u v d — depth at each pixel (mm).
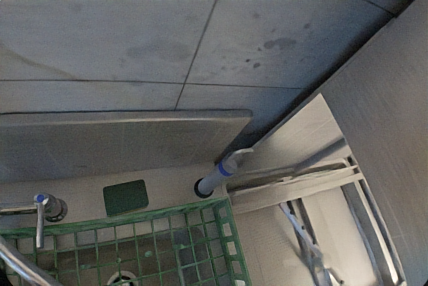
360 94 267
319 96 354
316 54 369
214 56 314
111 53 263
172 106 397
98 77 291
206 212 578
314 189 747
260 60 348
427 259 189
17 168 396
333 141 640
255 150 518
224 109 454
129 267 655
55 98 301
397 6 306
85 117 334
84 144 385
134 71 300
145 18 236
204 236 546
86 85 297
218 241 550
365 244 822
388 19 329
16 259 190
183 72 327
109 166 498
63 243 428
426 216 198
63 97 304
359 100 269
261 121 554
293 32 311
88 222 387
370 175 258
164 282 668
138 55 278
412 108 213
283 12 275
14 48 215
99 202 497
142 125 381
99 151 423
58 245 422
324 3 276
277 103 491
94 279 602
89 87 302
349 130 283
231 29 280
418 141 209
